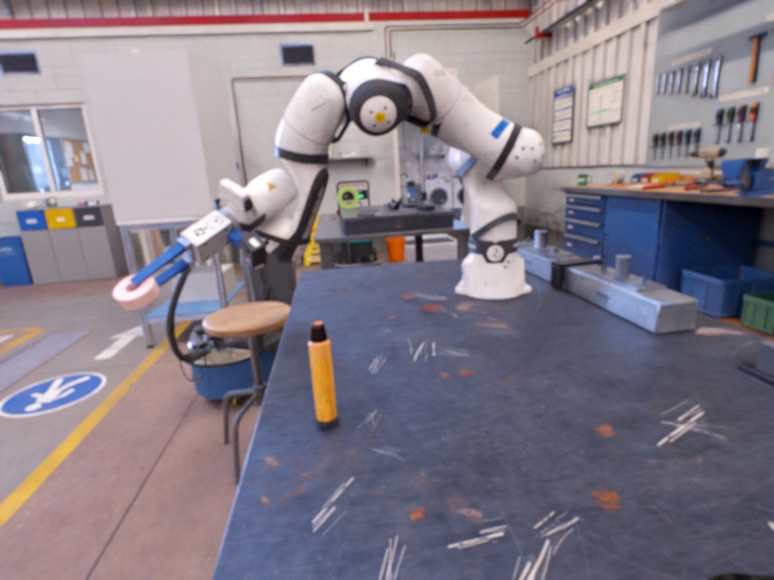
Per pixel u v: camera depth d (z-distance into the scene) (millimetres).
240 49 5283
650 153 3692
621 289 870
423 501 424
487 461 476
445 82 851
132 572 1271
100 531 1430
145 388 2417
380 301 1084
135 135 2646
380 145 5771
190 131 2672
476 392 622
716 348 716
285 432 552
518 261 1058
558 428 527
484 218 1018
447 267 1409
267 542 387
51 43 5023
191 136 2680
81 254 5260
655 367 664
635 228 2913
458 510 410
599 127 4399
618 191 3004
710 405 556
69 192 5471
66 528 1451
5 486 1676
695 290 2589
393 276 1331
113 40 5093
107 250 5286
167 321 1862
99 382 2522
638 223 2881
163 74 2580
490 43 5629
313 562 364
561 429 525
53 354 2995
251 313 1653
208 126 2862
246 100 5431
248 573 358
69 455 1848
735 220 2748
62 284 5206
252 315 1628
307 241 1014
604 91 4242
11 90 5088
